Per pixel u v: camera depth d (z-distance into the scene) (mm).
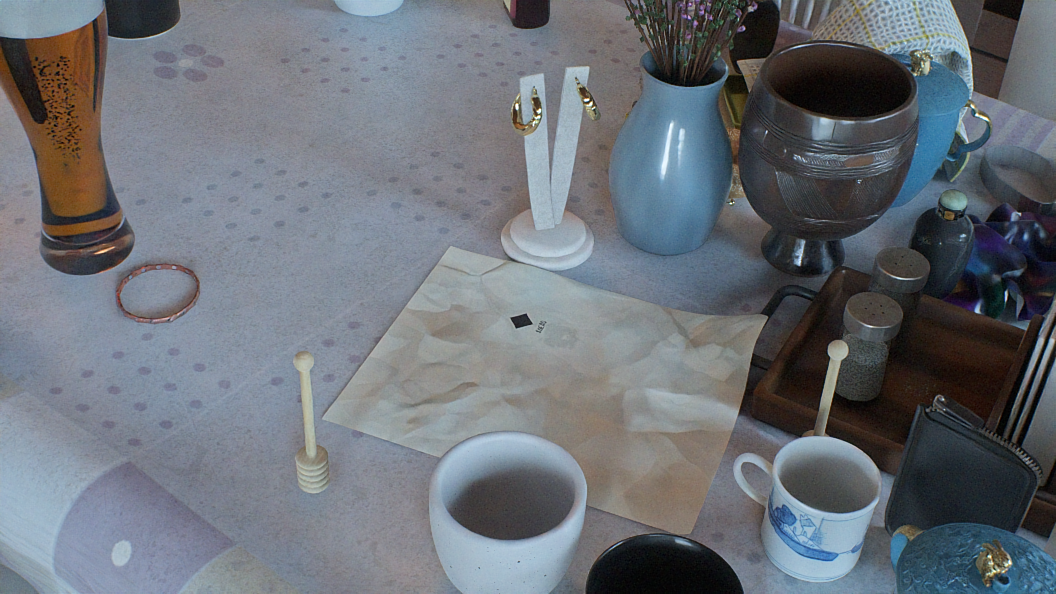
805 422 918
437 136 1196
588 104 989
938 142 1077
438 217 1105
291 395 942
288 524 853
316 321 1002
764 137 979
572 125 1022
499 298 1028
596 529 861
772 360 989
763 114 978
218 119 1203
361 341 987
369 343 986
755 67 1262
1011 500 779
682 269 1066
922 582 696
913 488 827
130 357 964
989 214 1139
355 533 850
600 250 1081
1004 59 2388
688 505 877
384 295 1028
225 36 1315
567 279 1046
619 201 1055
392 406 936
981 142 1117
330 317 1006
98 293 1016
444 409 935
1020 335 987
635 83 1278
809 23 1615
